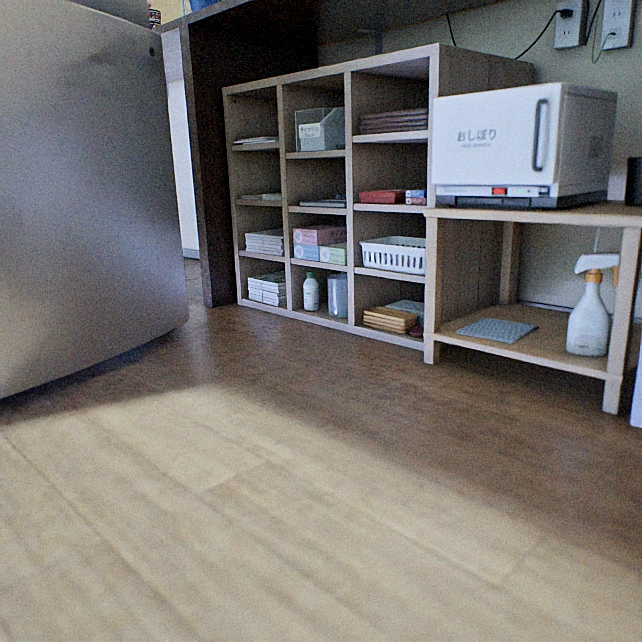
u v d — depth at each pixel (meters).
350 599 0.669
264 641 0.613
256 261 2.140
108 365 1.506
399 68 1.497
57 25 1.217
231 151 1.974
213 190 2.008
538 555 0.733
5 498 0.900
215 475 0.949
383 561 0.731
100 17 1.322
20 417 1.199
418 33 1.923
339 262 1.713
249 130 2.012
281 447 1.037
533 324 1.463
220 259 2.082
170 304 1.669
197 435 1.094
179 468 0.974
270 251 1.953
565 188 1.168
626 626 0.618
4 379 1.207
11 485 0.937
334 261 1.729
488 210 1.234
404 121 1.443
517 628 0.620
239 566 0.730
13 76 1.144
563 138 1.119
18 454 1.040
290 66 2.151
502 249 1.645
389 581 0.696
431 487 0.894
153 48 1.522
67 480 0.947
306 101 1.799
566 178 1.163
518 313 1.573
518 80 1.592
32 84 1.180
